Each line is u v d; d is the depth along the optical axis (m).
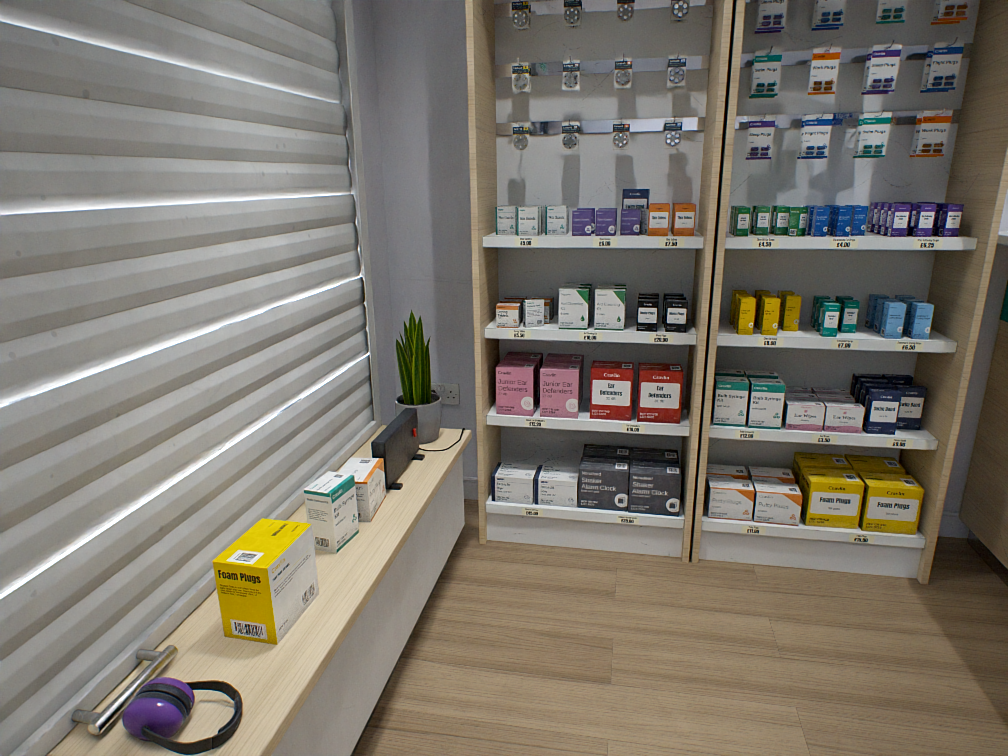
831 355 2.264
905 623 1.931
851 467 2.233
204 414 1.352
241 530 1.480
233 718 1.010
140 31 1.165
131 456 1.157
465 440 2.149
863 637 1.875
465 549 2.348
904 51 1.968
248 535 1.266
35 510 0.973
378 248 2.401
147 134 1.180
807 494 2.170
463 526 2.504
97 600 1.081
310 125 1.773
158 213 1.208
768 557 2.220
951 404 1.965
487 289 2.229
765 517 2.193
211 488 1.365
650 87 2.130
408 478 1.870
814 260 2.187
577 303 2.147
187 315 1.295
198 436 1.331
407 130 2.346
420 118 2.326
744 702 1.649
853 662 1.779
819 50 1.917
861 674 1.736
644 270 2.299
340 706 1.328
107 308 1.100
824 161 2.097
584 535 2.327
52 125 0.988
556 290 2.378
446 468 1.936
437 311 2.521
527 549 2.343
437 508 1.966
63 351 1.014
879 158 2.066
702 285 1.988
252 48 1.511
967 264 1.907
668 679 1.728
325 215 1.855
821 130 1.977
